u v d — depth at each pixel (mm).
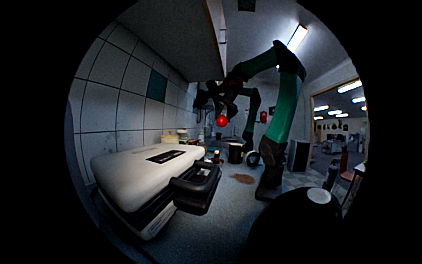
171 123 634
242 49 1542
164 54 398
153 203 102
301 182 1533
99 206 68
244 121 2924
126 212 57
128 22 101
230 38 1266
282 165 263
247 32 1056
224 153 698
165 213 117
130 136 317
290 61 173
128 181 81
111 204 71
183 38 303
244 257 62
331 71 994
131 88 290
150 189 98
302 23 430
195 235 109
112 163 106
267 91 2763
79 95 71
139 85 329
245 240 98
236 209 184
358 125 2008
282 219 53
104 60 121
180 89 701
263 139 289
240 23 881
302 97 2557
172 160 179
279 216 59
